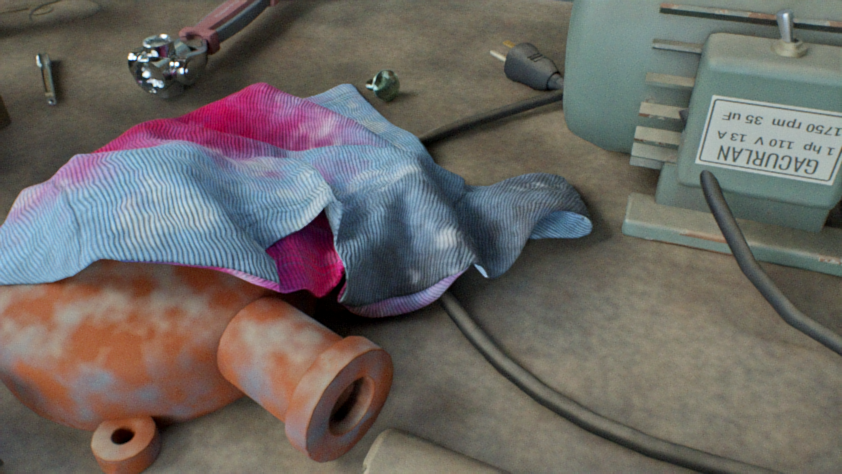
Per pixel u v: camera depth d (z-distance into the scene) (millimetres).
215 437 315
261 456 307
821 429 315
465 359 348
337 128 463
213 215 318
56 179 335
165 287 314
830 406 325
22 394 313
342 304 342
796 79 313
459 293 385
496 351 341
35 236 325
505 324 366
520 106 524
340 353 282
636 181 465
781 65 315
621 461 304
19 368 301
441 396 331
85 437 315
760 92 321
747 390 332
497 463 303
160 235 302
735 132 335
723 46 328
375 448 280
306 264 340
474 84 573
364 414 305
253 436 315
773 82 316
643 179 467
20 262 322
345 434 299
